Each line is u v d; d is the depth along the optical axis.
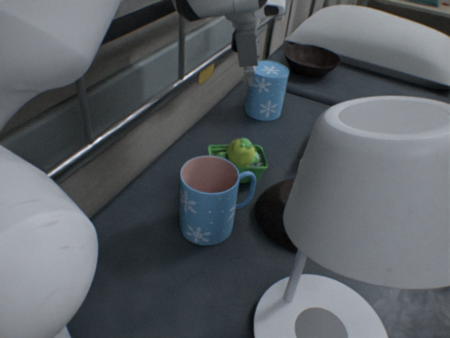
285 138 0.929
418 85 1.232
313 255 0.336
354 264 0.310
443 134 0.289
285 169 0.836
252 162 0.759
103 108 0.831
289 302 0.567
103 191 0.984
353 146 0.302
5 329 0.175
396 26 1.275
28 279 0.177
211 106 1.432
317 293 0.585
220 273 0.616
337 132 0.318
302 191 0.354
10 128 0.663
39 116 0.698
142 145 1.080
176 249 0.644
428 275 0.293
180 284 0.594
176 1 0.684
